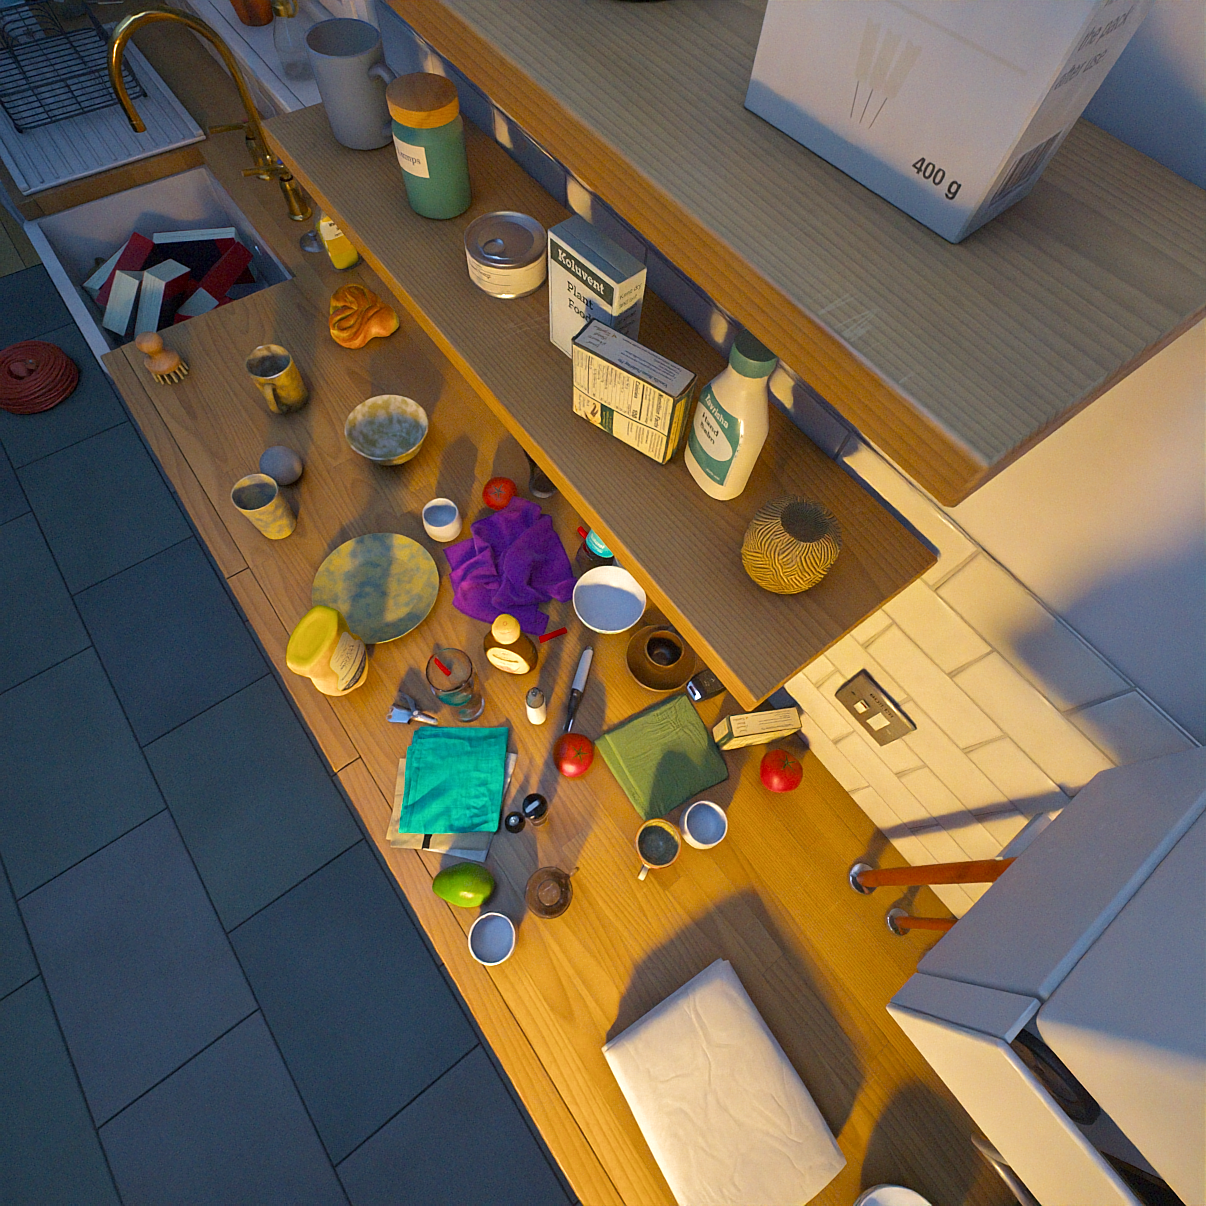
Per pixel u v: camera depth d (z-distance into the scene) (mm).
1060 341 254
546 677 1027
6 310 2496
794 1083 761
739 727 917
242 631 1985
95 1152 1435
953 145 254
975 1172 785
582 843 923
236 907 1660
